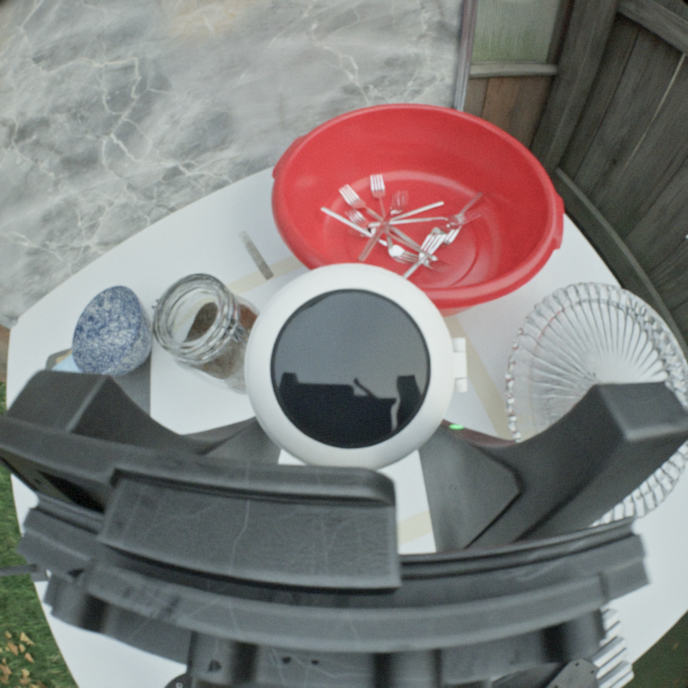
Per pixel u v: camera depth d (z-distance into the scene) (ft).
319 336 0.320
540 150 2.982
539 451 0.171
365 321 0.321
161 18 0.897
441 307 1.077
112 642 1.060
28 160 1.111
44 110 0.953
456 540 0.288
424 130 1.588
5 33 0.467
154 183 1.738
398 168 1.835
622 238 2.782
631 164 2.205
